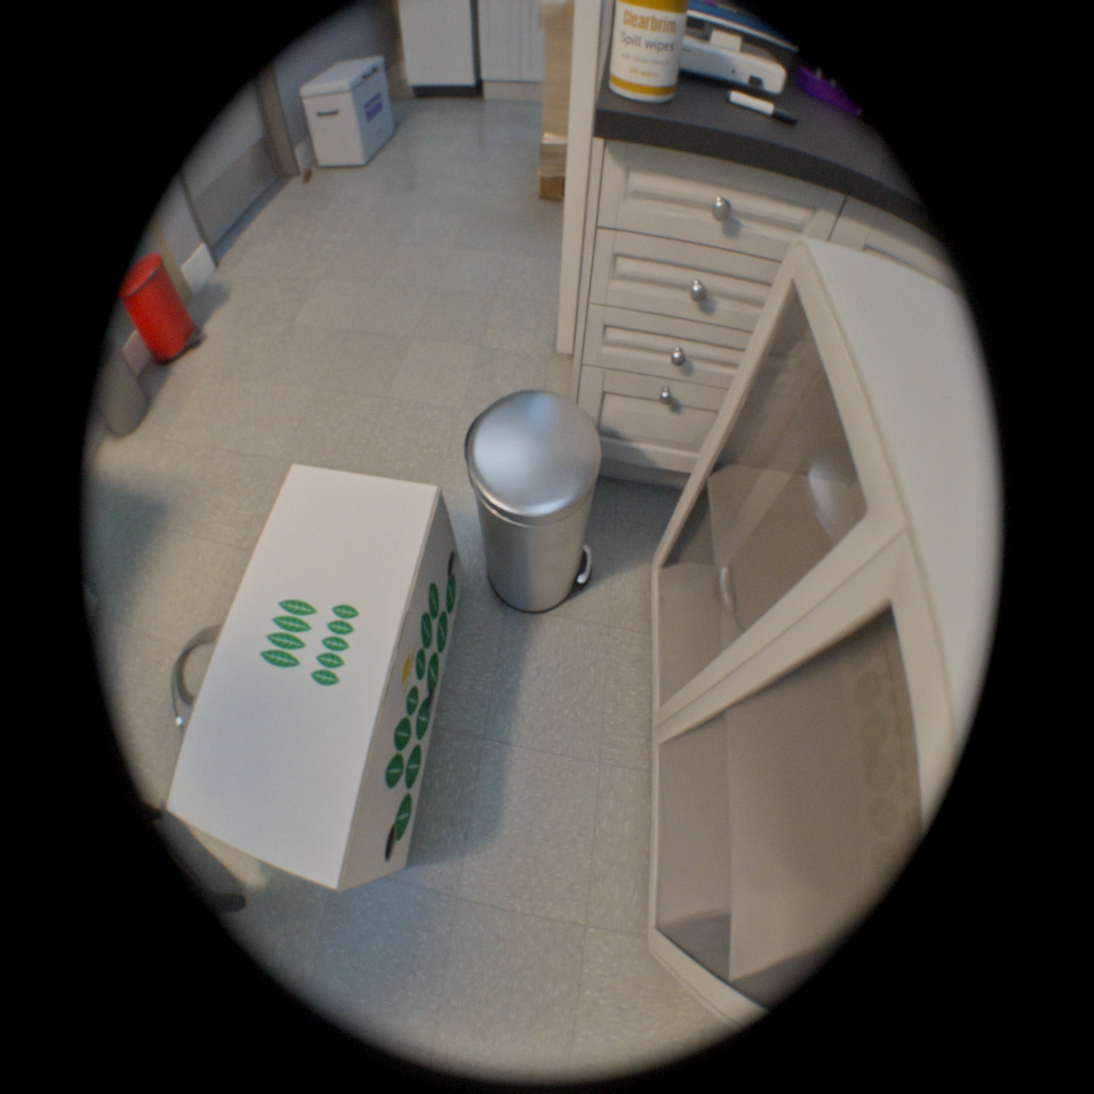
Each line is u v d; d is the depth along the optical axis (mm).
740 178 649
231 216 2155
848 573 375
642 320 891
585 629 1160
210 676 700
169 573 1193
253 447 1427
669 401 1001
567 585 1126
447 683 1085
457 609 1177
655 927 796
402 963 798
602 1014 764
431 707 1011
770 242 716
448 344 1685
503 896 872
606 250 792
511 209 2216
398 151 2611
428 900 861
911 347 399
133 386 1410
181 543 1243
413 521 861
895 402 356
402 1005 757
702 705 717
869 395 363
